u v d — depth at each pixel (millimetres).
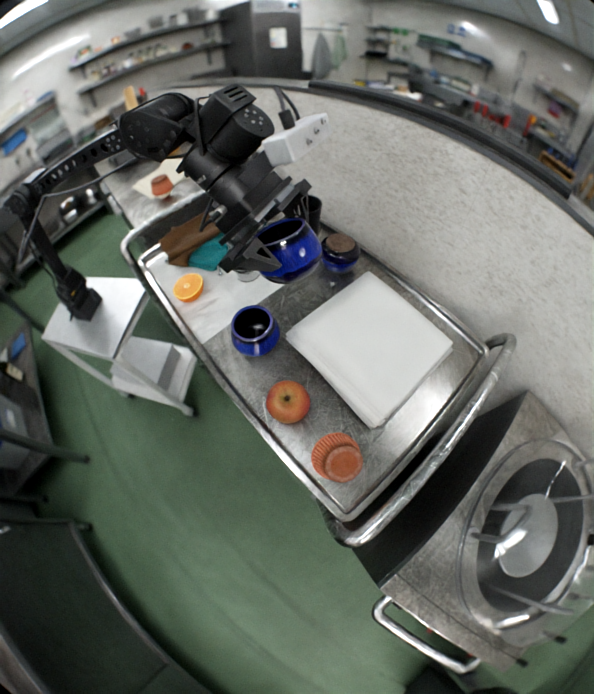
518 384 545
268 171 234
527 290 402
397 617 839
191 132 198
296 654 753
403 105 354
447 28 1625
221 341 525
